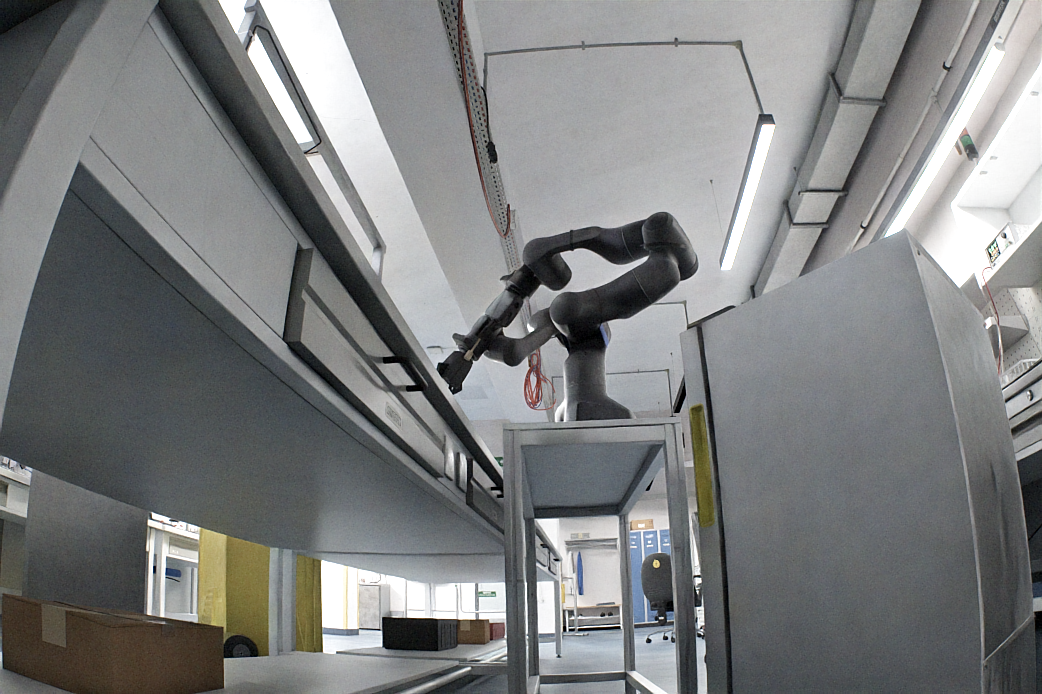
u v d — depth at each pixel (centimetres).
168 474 122.5
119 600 176.0
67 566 165.7
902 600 69.6
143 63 38.9
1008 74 215.6
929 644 64.5
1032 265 207.8
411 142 273.6
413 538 212.6
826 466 84.3
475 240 351.4
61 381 69.8
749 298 589.6
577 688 281.7
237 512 168.5
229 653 279.3
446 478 140.5
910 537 71.2
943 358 73.7
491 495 190.7
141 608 181.0
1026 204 222.7
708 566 96.6
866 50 283.4
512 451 146.0
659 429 146.8
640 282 168.3
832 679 74.0
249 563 308.8
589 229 186.2
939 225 315.1
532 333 236.9
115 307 52.0
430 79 238.6
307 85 331.7
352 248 79.4
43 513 164.9
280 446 98.4
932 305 77.8
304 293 69.7
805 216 433.5
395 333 100.8
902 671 66.2
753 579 89.3
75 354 61.7
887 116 333.5
